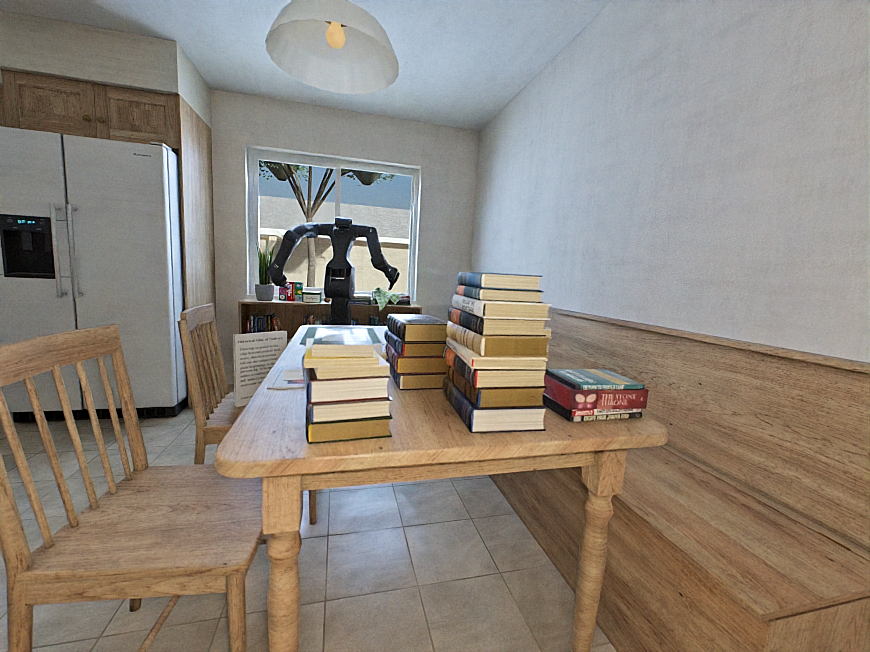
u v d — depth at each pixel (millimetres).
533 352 736
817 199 1021
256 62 2540
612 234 1785
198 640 1044
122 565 732
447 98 2912
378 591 1235
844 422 924
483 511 1687
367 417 669
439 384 992
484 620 1151
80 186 2176
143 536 812
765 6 1155
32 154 2102
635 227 1647
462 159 3523
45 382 2272
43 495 1637
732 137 1245
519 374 725
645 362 1525
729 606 771
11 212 2116
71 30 2211
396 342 1005
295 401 843
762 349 1088
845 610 754
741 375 1162
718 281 1283
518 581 1306
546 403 894
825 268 1001
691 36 1398
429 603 1200
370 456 618
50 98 2263
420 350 969
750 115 1192
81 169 2166
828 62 1003
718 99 1294
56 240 2141
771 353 1065
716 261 1291
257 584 1238
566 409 814
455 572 1331
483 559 1400
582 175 2014
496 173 3127
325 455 605
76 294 2198
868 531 880
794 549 872
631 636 1023
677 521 954
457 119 3292
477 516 1649
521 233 2678
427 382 982
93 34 2239
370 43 1227
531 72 2486
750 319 1181
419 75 2597
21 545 704
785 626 713
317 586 1242
